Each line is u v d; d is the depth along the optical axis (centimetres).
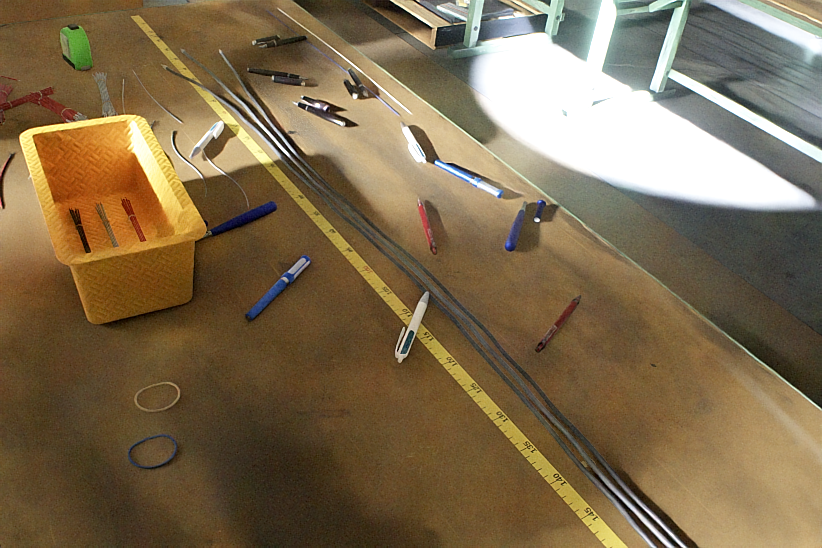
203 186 119.7
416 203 122.5
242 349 93.2
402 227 116.9
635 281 112.8
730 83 413.0
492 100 361.1
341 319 99.3
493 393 92.1
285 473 79.8
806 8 234.4
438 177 129.5
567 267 113.6
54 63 147.5
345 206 118.6
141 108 137.0
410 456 83.3
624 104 368.9
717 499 83.2
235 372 90.1
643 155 335.2
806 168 344.2
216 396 86.9
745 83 415.8
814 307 262.2
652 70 414.0
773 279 272.5
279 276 104.7
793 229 301.1
